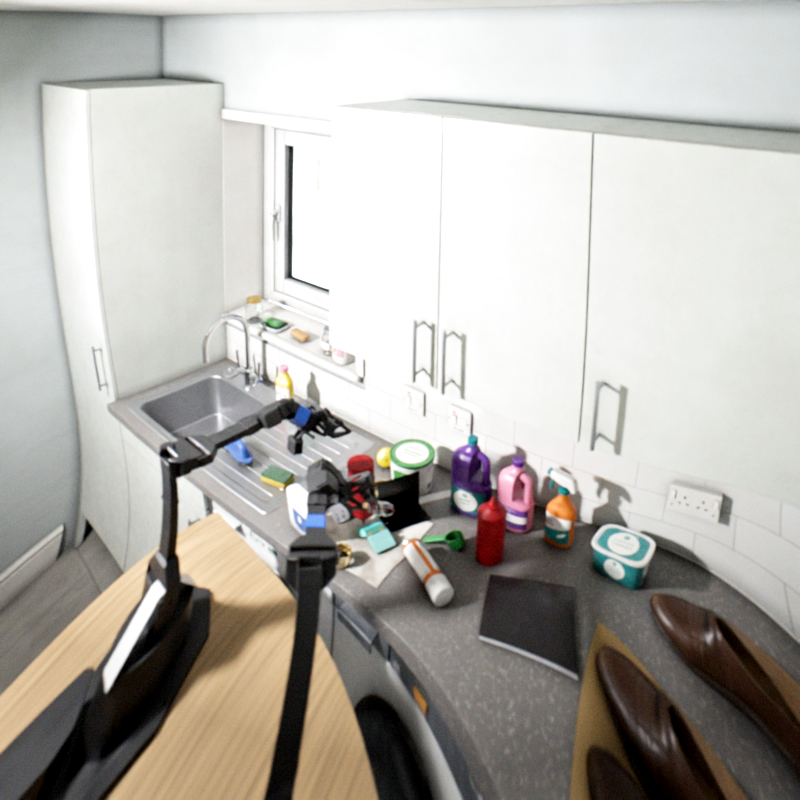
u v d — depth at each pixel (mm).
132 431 1960
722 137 1205
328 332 2229
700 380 1129
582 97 1594
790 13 1304
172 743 1135
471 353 1439
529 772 1106
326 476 1259
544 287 1318
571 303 1282
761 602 1354
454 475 1678
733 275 1091
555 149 1287
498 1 1502
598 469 1599
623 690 1155
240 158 2593
